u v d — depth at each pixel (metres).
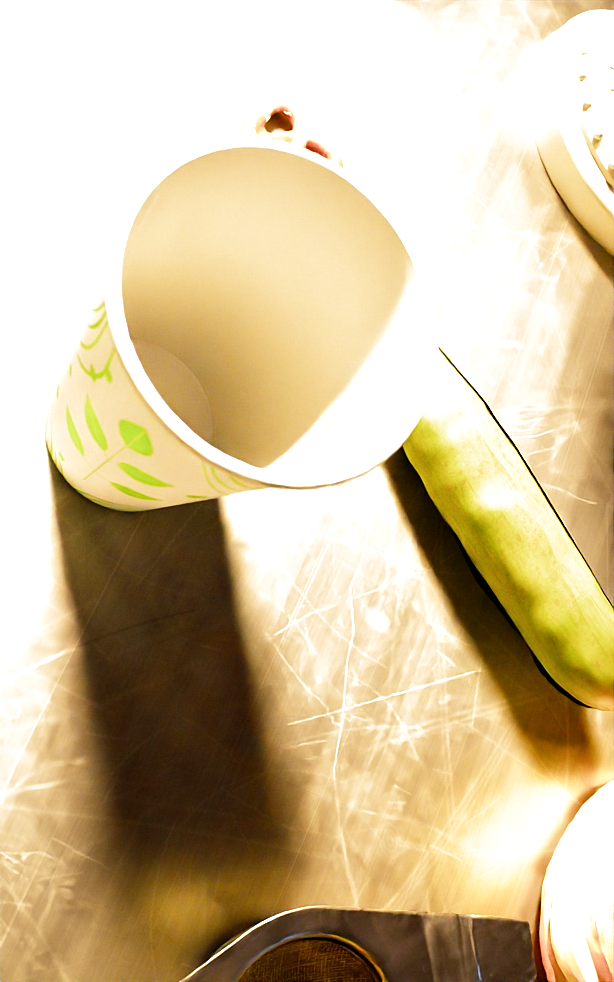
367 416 0.241
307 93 0.366
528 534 0.331
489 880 0.341
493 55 0.422
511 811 0.351
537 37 0.440
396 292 0.240
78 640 0.287
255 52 0.358
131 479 0.249
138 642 0.296
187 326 0.297
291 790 0.311
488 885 0.340
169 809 0.290
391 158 0.380
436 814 0.335
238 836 0.299
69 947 0.267
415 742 0.336
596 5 0.469
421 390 0.227
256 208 0.242
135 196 0.200
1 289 0.295
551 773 0.363
